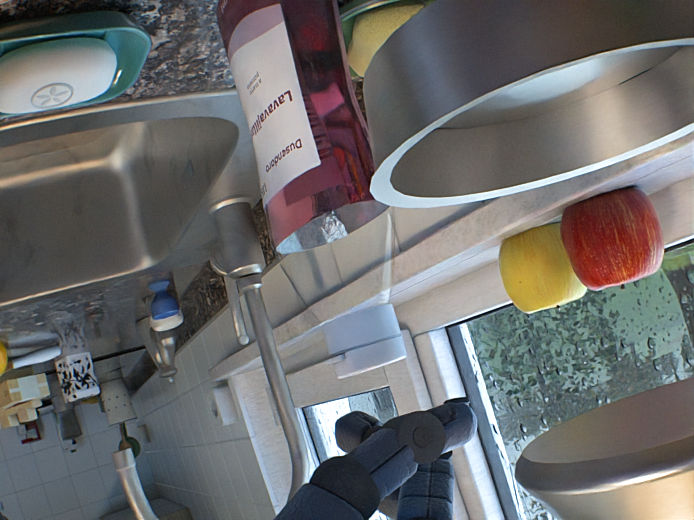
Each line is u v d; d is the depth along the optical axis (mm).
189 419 1756
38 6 267
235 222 719
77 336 1187
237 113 513
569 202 461
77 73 303
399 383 893
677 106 181
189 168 700
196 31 371
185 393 1715
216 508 1778
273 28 287
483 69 113
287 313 983
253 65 300
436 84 119
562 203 459
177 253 873
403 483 222
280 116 294
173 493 2408
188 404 1717
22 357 1108
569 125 200
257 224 895
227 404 1321
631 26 107
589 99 197
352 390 1011
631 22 107
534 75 108
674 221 530
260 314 731
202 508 1965
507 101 165
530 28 109
